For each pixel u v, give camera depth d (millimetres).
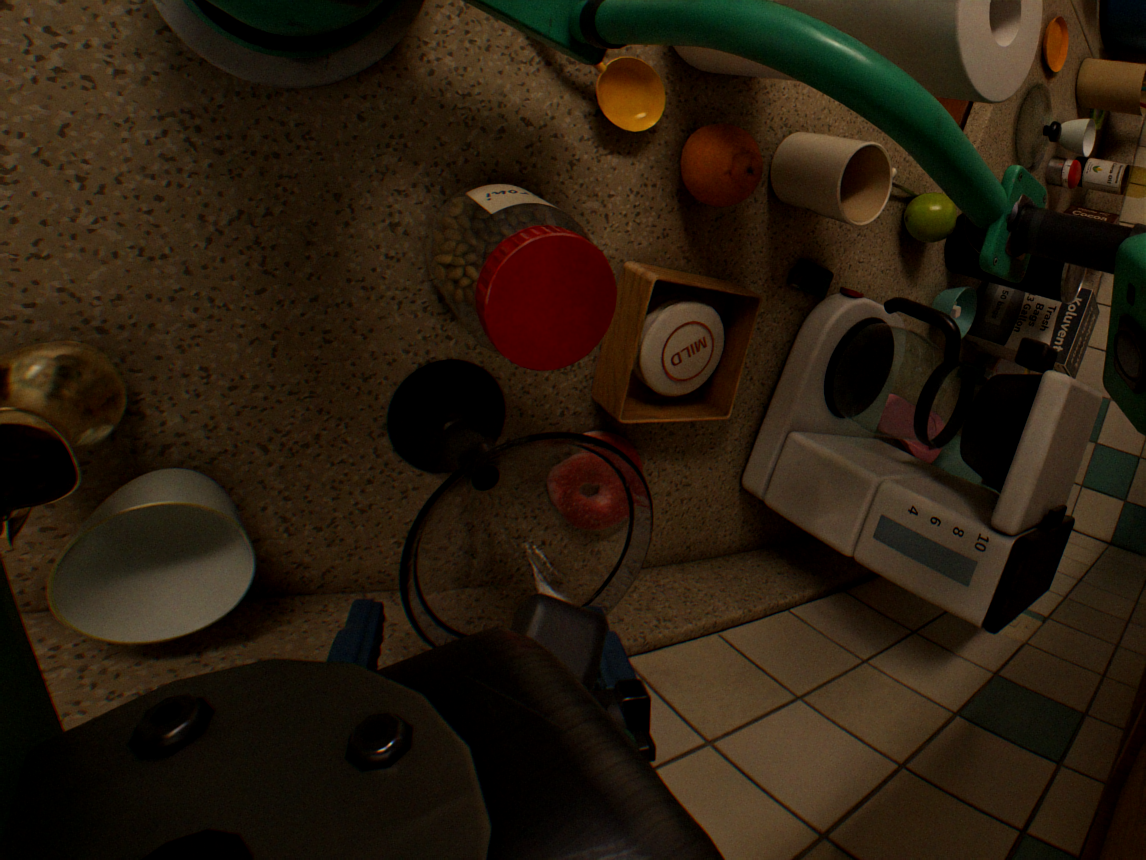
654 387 424
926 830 266
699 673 357
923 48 308
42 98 91
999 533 465
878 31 316
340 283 228
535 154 341
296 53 146
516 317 242
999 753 375
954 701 443
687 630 396
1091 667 577
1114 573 968
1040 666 555
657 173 438
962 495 566
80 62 102
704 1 214
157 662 101
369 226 242
